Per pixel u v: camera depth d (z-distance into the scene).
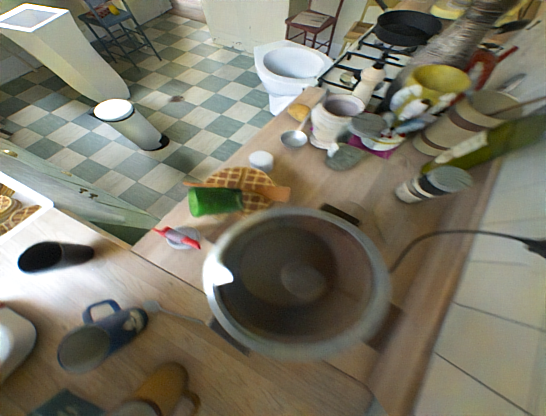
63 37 1.282
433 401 0.248
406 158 0.521
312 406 0.317
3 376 0.317
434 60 0.365
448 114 0.430
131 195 1.453
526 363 0.203
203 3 1.915
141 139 1.466
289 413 0.313
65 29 1.272
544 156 0.351
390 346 0.340
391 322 0.210
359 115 0.362
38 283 0.393
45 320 0.366
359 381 0.332
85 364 0.276
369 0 1.499
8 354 0.312
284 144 0.505
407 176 0.500
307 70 1.438
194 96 1.905
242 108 1.837
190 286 0.391
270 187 0.396
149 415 0.289
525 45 0.591
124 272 0.402
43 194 0.500
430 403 0.249
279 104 1.597
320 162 0.517
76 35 1.338
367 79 0.481
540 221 0.284
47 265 0.366
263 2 1.677
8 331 0.325
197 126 1.741
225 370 0.336
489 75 0.515
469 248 0.352
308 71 1.438
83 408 0.305
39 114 1.801
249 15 1.832
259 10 1.749
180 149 1.633
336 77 0.709
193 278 0.397
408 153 0.530
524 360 0.206
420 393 0.266
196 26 2.441
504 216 0.338
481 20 0.303
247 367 0.337
